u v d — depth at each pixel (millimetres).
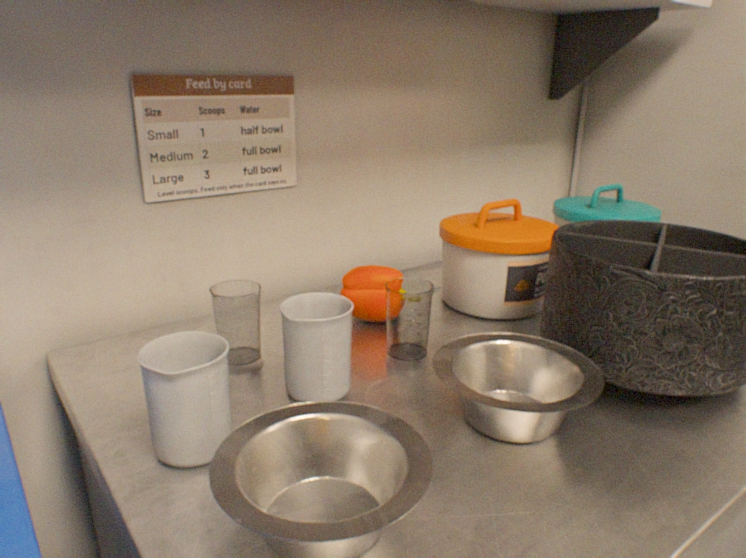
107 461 483
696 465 488
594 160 1150
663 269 627
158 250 722
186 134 698
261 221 798
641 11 919
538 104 1079
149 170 684
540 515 430
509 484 463
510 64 1005
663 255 623
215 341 498
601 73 1101
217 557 388
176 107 682
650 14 908
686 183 1015
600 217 872
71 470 732
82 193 650
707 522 424
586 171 1169
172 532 409
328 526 346
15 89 584
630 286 543
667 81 1006
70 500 742
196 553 391
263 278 825
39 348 668
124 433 522
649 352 551
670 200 1043
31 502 712
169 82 669
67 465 727
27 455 693
